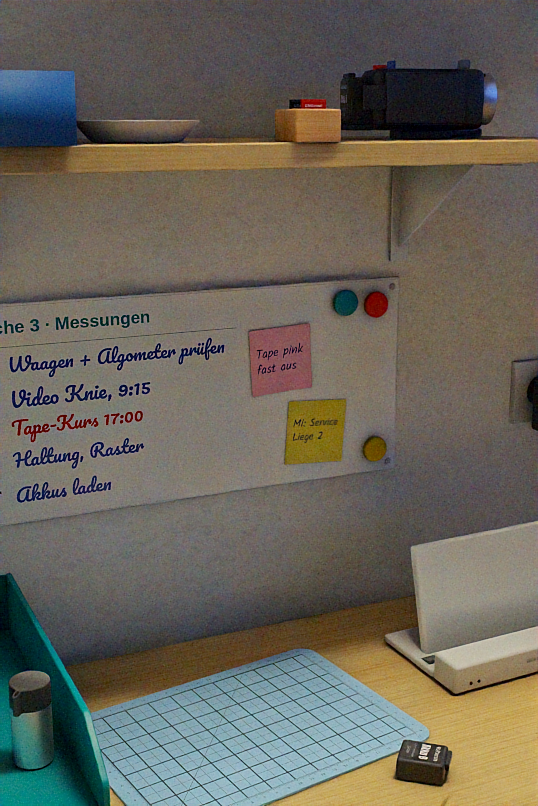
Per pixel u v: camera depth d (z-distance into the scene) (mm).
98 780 832
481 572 1234
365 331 1279
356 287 1261
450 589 1215
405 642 1227
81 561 1206
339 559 1349
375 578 1378
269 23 1158
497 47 1280
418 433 1356
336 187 1233
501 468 1423
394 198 1260
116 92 1107
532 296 1382
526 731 1070
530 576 1263
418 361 1332
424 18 1232
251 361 1225
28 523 1171
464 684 1134
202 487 1236
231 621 1304
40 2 1057
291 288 1227
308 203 1223
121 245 1145
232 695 1131
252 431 1247
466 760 1022
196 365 1200
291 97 1187
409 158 988
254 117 1174
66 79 826
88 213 1123
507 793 972
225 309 1199
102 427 1170
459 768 1009
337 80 1205
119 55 1100
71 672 1184
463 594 1222
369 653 1226
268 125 1183
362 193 1249
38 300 1122
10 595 1105
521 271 1366
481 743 1050
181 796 963
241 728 1070
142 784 980
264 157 930
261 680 1161
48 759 892
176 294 1172
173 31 1117
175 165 899
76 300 1128
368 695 1130
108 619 1236
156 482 1211
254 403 1240
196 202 1169
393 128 1057
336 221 1243
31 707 873
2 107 813
